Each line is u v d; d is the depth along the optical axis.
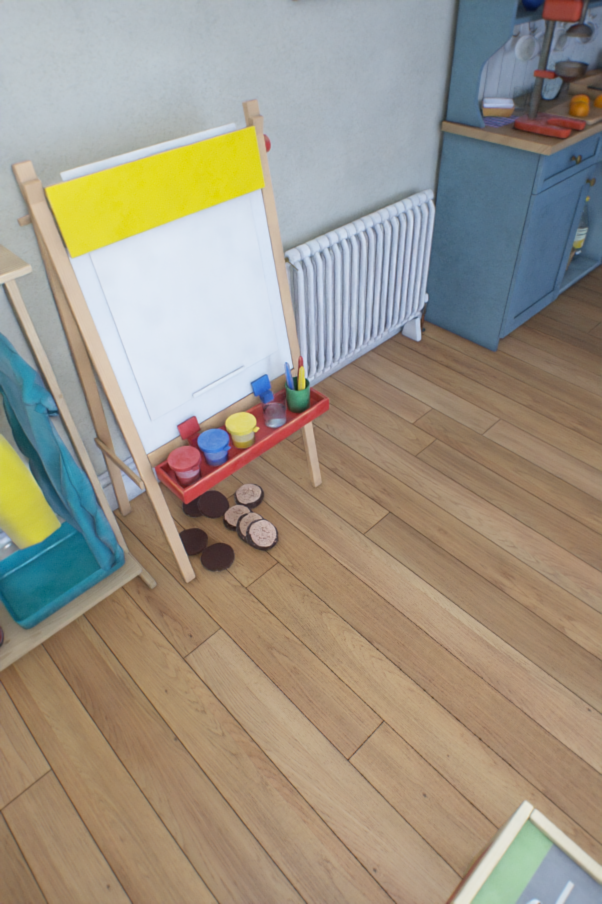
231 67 1.526
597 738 1.420
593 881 0.854
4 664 1.503
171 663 1.603
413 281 2.431
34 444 1.391
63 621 1.589
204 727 1.474
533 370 2.518
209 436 1.529
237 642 1.642
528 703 1.489
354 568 1.811
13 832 1.311
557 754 1.397
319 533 1.915
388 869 1.240
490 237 2.342
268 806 1.339
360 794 1.350
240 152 1.339
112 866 1.259
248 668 1.585
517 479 2.058
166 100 1.448
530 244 2.289
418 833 1.289
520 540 1.865
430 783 1.362
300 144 1.818
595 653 1.580
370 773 1.383
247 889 1.223
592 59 2.743
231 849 1.278
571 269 2.973
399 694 1.519
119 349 1.338
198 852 1.275
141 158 1.191
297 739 1.445
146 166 1.201
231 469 1.531
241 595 1.753
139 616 1.712
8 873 1.253
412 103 2.080
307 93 1.739
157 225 1.267
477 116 2.121
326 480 2.086
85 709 1.517
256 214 1.458
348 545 1.875
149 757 1.425
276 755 1.419
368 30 1.779
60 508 1.670
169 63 1.407
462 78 2.087
